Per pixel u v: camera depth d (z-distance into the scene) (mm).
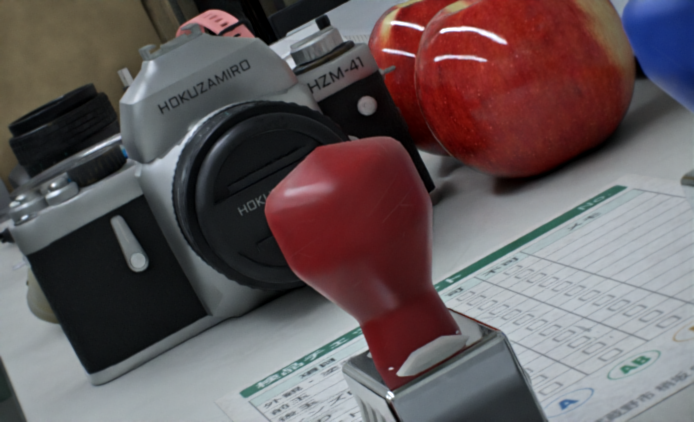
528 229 646
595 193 649
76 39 1482
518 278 594
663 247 551
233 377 648
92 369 733
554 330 526
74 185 727
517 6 687
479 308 583
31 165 1189
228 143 671
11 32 1472
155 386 690
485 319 568
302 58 748
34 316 959
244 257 675
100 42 1486
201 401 638
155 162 716
